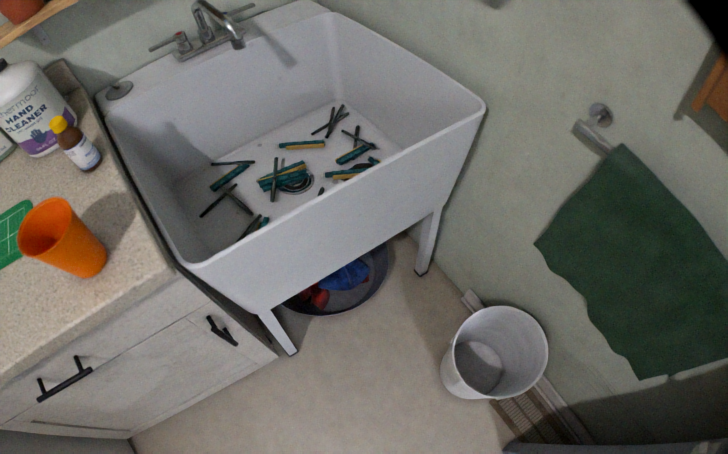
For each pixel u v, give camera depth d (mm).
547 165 658
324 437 1229
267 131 1082
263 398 1315
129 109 809
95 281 539
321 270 861
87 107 731
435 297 1386
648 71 345
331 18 859
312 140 1058
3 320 535
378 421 1229
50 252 439
